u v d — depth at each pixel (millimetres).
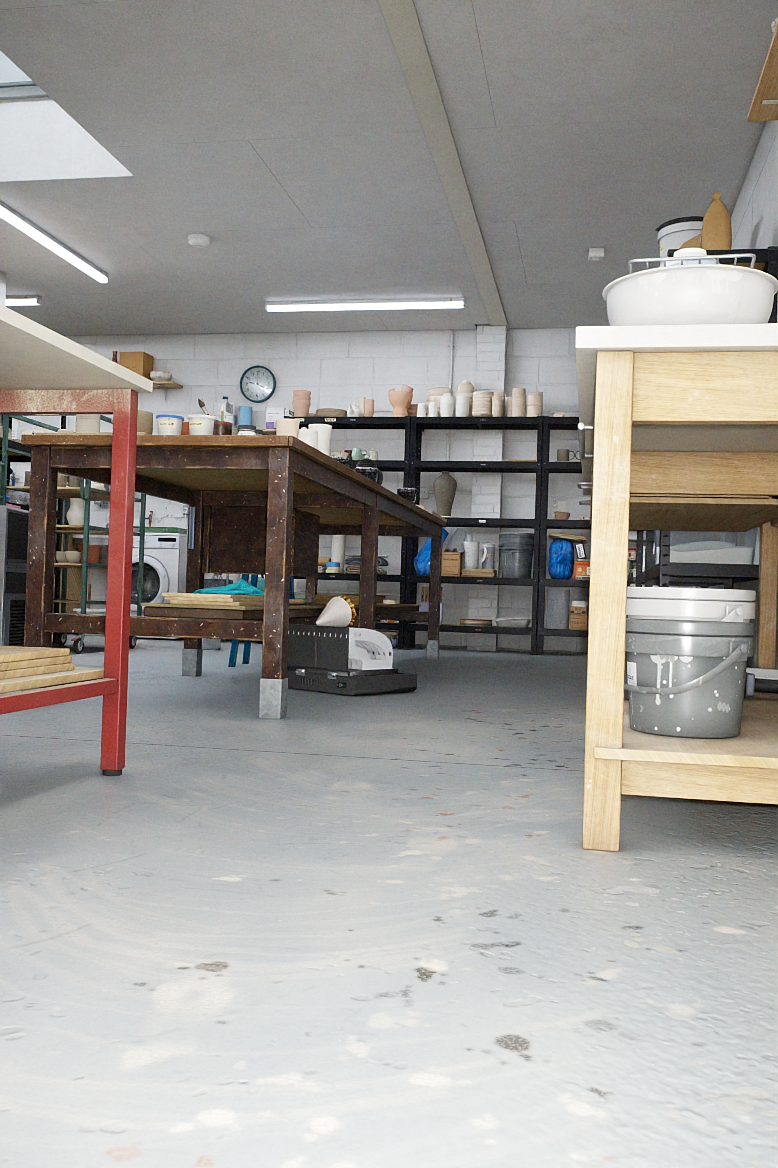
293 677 4404
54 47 4233
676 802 2153
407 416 8067
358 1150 763
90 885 1418
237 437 3366
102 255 6870
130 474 2263
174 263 6987
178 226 6273
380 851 1659
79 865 1517
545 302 7616
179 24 4030
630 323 1850
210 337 8864
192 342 8894
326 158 5224
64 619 3507
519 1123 810
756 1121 826
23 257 6966
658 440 2653
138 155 5262
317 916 1314
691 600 2137
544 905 1393
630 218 5903
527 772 2468
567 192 5558
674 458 2831
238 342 8817
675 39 4021
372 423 8405
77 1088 844
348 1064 903
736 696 1883
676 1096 863
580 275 6961
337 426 8477
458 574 7999
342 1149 764
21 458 7295
